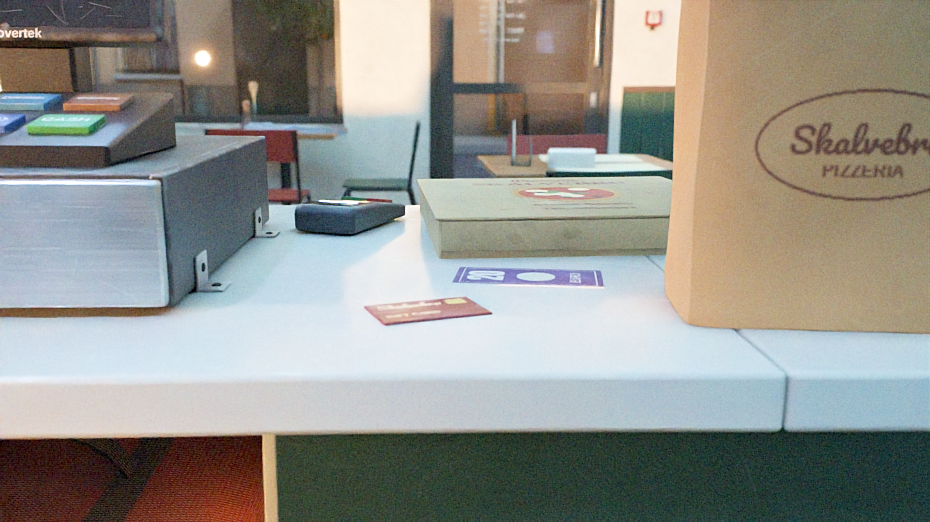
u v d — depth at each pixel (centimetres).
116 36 87.6
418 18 550.7
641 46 558.4
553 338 61.5
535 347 59.5
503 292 74.4
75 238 64.9
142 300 66.0
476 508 59.0
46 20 87.2
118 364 56.0
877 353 58.7
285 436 57.5
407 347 59.4
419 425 55.0
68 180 64.5
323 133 494.2
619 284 77.4
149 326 64.3
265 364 55.9
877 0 58.2
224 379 54.0
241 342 60.5
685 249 65.0
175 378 54.0
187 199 71.6
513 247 87.8
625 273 81.7
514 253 88.4
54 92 87.0
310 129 520.4
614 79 562.2
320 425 54.8
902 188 60.9
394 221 110.1
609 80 561.1
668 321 65.9
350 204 100.8
